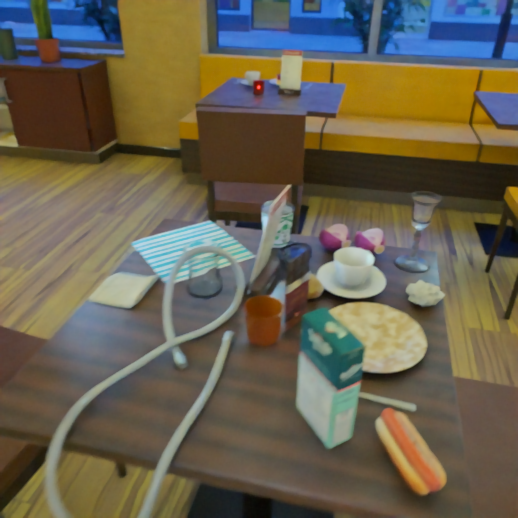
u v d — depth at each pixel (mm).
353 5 4802
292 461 652
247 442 677
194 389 761
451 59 3298
